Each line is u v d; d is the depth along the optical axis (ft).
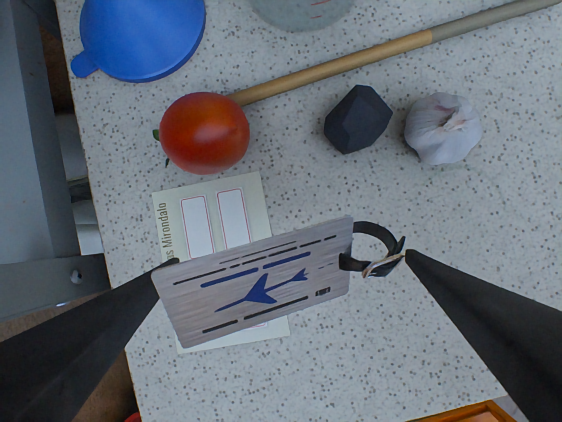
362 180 0.799
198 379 0.789
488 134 0.786
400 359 0.760
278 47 0.840
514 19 0.803
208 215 0.813
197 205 0.817
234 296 0.447
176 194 0.826
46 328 0.291
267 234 0.802
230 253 0.404
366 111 0.718
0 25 0.820
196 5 0.827
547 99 0.782
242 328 0.489
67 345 0.262
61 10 0.894
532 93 0.786
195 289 0.416
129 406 3.567
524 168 0.773
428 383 0.751
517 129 0.782
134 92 0.859
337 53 0.828
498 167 0.778
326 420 0.761
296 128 0.820
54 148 0.865
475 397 0.741
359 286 0.780
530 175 0.771
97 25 0.764
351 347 0.770
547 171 0.769
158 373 0.797
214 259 0.401
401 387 0.755
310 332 0.779
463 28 0.779
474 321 0.281
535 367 0.209
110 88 0.864
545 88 0.784
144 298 0.367
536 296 0.749
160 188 0.833
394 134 0.802
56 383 0.227
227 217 0.809
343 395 0.762
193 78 0.850
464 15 0.813
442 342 0.756
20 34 0.837
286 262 0.445
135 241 0.827
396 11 0.826
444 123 0.638
